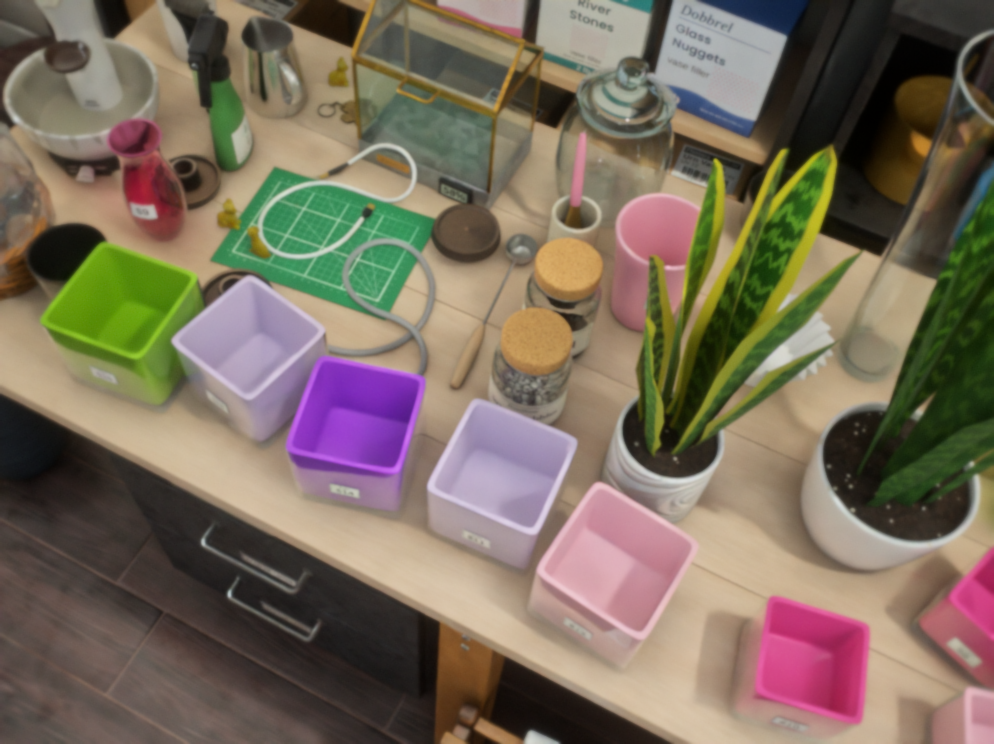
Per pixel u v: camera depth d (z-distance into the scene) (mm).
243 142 1293
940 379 930
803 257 837
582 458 1109
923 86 1365
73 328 1085
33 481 1858
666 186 1346
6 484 1852
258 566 1434
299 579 1328
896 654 1007
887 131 1335
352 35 1874
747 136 1332
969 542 1081
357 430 1095
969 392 809
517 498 1062
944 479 907
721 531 1070
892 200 1386
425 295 1222
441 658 1150
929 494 979
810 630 966
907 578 1054
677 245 1174
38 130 1211
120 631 1715
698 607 1022
